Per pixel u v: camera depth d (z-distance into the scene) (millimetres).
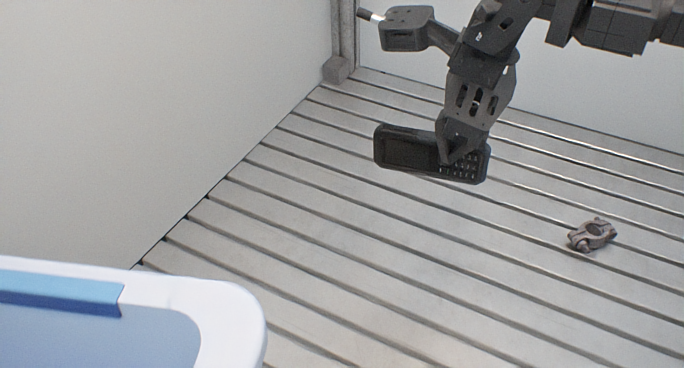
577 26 475
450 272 764
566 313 723
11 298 345
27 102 564
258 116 942
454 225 824
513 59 536
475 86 555
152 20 673
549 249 788
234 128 892
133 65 669
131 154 713
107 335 359
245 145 935
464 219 832
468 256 782
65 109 606
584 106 955
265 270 773
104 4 607
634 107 914
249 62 872
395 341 691
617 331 699
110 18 620
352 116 1016
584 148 939
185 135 793
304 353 682
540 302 735
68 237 665
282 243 807
